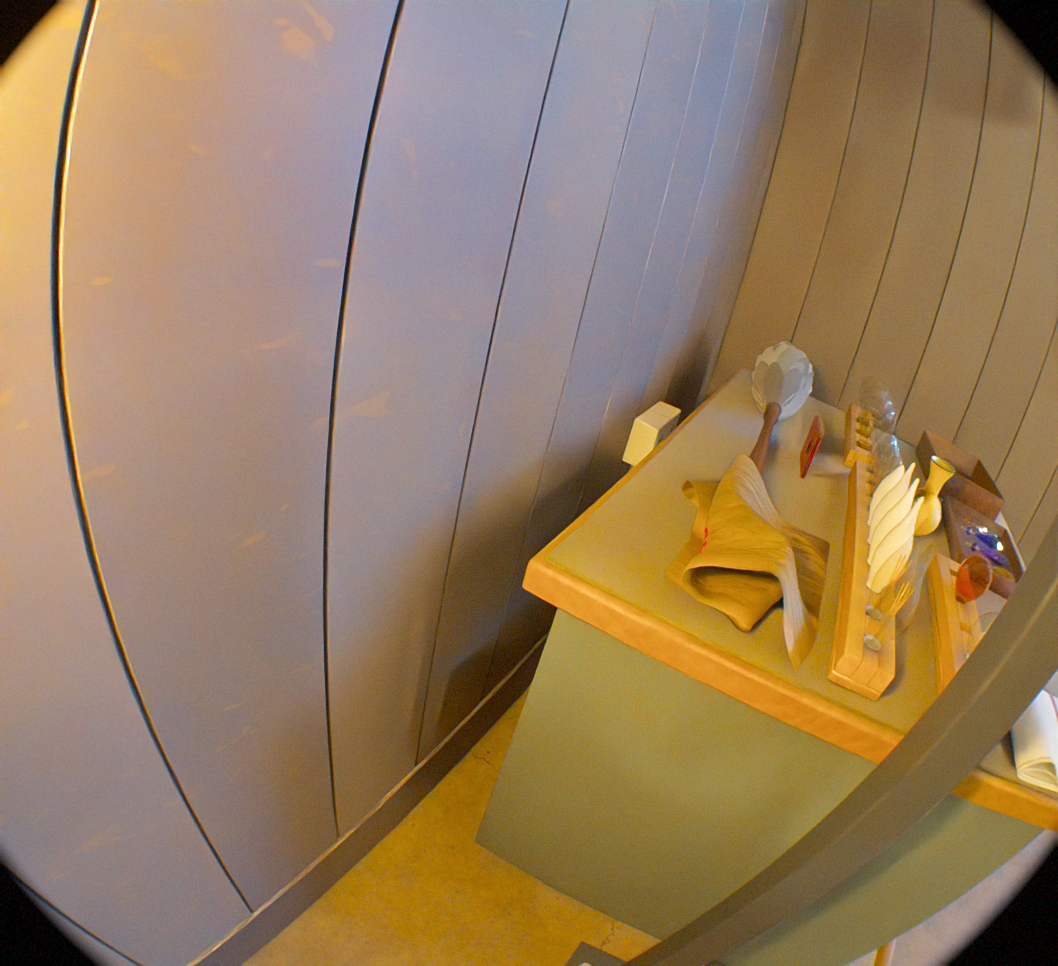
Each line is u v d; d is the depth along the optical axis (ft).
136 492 0.691
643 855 1.777
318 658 1.273
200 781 1.013
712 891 1.672
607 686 1.593
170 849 0.965
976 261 2.970
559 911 2.051
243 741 1.115
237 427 0.824
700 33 1.613
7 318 0.428
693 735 1.494
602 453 2.576
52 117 0.364
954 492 2.549
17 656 0.549
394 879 2.053
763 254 3.837
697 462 2.247
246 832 1.243
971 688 0.728
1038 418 3.001
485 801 2.537
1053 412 2.910
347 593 1.281
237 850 1.229
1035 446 3.066
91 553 0.660
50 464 0.547
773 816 1.436
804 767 1.335
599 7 1.081
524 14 0.904
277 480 0.949
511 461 1.768
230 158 0.603
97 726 0.718
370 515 1.242
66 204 0.437
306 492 1.029
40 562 0.566
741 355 4.178
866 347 3.649
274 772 1.274
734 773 1.462
